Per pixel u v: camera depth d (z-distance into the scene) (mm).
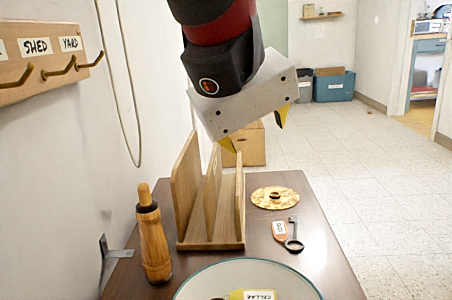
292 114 4382
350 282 402
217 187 590
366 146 3073
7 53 284
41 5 368
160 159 872
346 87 4740
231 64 330
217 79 341
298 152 3075
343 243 1772
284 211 568
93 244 458
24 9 338
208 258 468
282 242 488
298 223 530
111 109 554
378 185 2345
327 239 485
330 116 4135
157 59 909
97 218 475
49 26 351
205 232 508
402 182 2357
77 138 431
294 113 4421
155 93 862
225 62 326
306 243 481
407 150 2900
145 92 768
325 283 404
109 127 540
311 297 353
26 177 324
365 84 4601
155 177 810
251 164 2848
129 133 637
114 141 558
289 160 2913
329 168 2685
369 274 1542
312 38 4881
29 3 347
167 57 1047
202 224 530
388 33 3829
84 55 429
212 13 307
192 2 301
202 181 682
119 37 615
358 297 380
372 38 4277
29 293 318
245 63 355
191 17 314
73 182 414
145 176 726
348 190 2314
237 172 558
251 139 2762
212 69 331
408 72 3717
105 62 541
